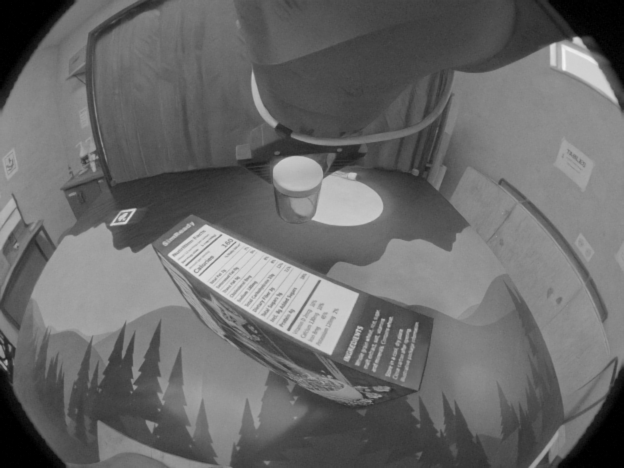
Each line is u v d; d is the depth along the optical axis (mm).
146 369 249
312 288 183
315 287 184
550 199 703
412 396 262
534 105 616
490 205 1113
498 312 379
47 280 287
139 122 630
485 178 1144
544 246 674
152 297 367
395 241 564
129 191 715
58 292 282
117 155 708
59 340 191
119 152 709
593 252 345
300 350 152
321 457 189
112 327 286
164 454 134
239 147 210
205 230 231
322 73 72
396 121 812
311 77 76
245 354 314
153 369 254
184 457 148
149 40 390
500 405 200
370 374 127
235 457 173
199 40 477
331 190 755
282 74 79
